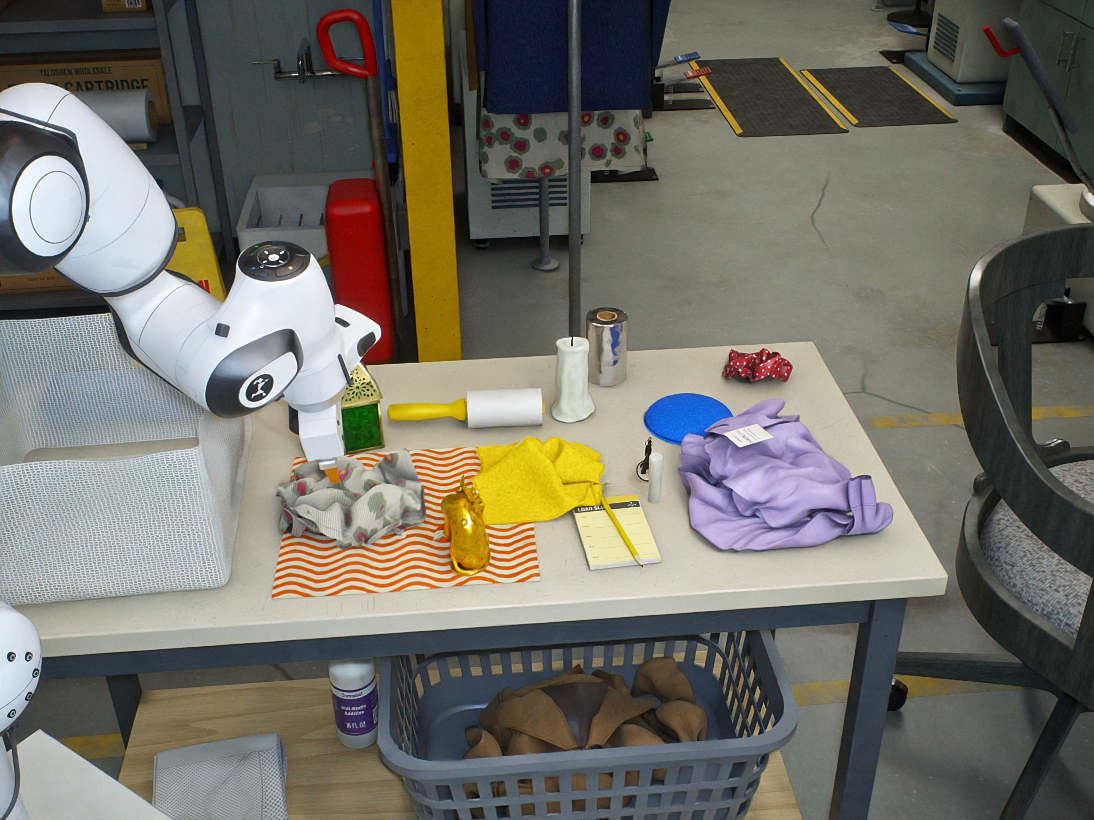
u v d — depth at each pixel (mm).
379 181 3024
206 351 1171
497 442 1676
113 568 1451
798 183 4841
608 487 1581
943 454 3187
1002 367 2133
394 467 1546
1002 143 5211
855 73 6071
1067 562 1946
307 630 1377
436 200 2938
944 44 5846
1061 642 1825
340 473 1531
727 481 1482
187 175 3597
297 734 2029
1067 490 1755
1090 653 1783
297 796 1918
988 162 5018
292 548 1477
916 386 3485
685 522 1515
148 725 2050
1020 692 2453
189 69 3905
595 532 1486
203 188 4112
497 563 1448
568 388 1694
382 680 1767
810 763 2301
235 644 1431
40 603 1398
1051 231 2076
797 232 4429
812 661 2535
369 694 1953
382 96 3422
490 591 1407
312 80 3958
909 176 4893
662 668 2005
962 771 2281
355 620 1376
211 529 1371
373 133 2962
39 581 1431
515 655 2560
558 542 1484
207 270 3104
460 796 1687
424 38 2737
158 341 1199
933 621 2636
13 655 836
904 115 5509
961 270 4139
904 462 3157
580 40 2867
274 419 1733
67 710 2440
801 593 1415
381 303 3108
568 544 1480
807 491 1447
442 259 3018
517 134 3271
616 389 1794
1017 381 2160
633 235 4422
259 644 1435
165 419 1736
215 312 1203
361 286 3073
